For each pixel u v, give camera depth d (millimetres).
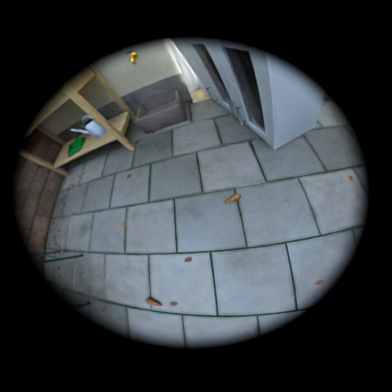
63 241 1149
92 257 967
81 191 1345
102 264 915
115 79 1069
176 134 1220
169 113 1156
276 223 699
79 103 754
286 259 612
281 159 831
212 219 819
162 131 1302
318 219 632
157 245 853
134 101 1347
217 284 663
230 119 1104
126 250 903
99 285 851
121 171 1249
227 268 684
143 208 999
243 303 584
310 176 731
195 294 670
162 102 1350
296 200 709
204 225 819
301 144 825
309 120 683
